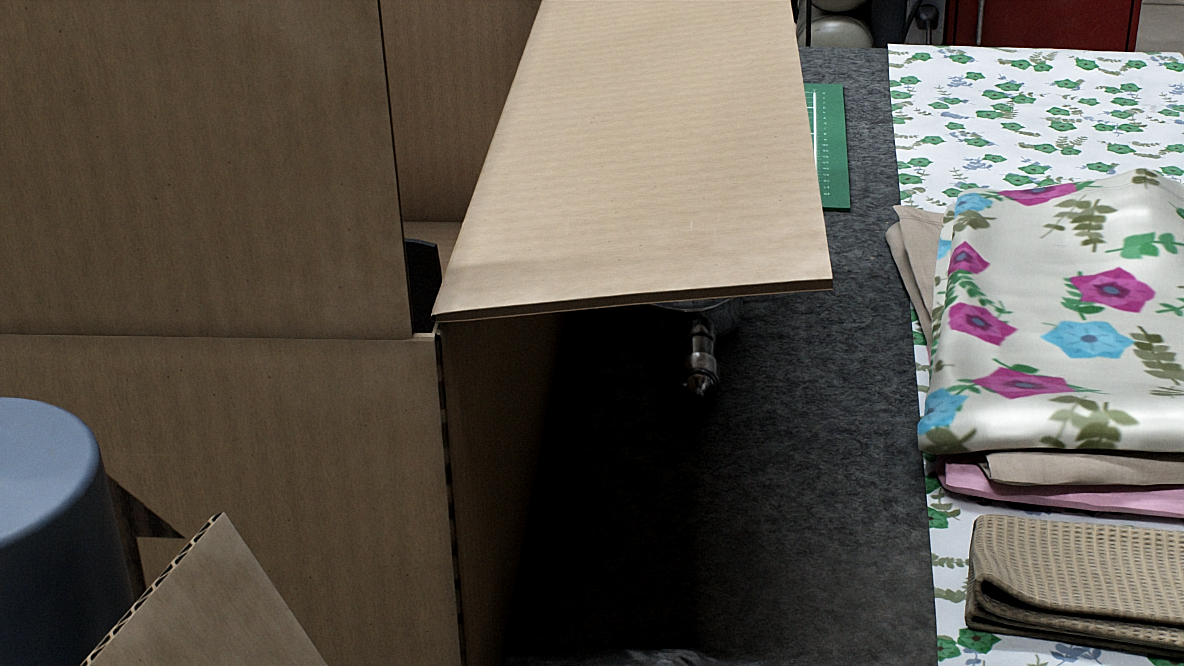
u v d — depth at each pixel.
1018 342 0.702
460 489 0.451
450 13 0.833
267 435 0.434
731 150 0.487
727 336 0.770
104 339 0.423
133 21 0.373
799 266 0.410
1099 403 0.624
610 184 0.478
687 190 0.465
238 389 0.427
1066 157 0.966
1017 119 1.028
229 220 0.400
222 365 0.424
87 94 0.384
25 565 0.293
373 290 0.409
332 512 0.445
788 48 0.567
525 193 0.481
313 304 0.412
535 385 0.648
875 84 1.099
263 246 0.404
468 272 0.435
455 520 0.445
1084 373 0.675
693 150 0.492
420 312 0.665
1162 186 0.815
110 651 0.283
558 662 0.555
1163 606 0.546
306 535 0.449
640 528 0.627
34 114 0.388
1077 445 0.617
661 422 0.699
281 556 0.453
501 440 0.538
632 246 0.435
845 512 0.633
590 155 0.502
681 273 0.415
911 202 0.908
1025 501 0.623
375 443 0.432
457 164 0.874
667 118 0.522
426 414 0.427
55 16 0.374
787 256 0.416
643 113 0.530
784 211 0.441
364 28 0.369
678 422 0.699
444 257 0.850
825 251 0.416
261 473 0.440
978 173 0.946
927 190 0.924
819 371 0.737
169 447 0.438
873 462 0.666
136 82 0.382
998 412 0.632
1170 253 0.765
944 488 0.645
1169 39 3.736
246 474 0.441
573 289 0.415
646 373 0.739
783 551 0.611
